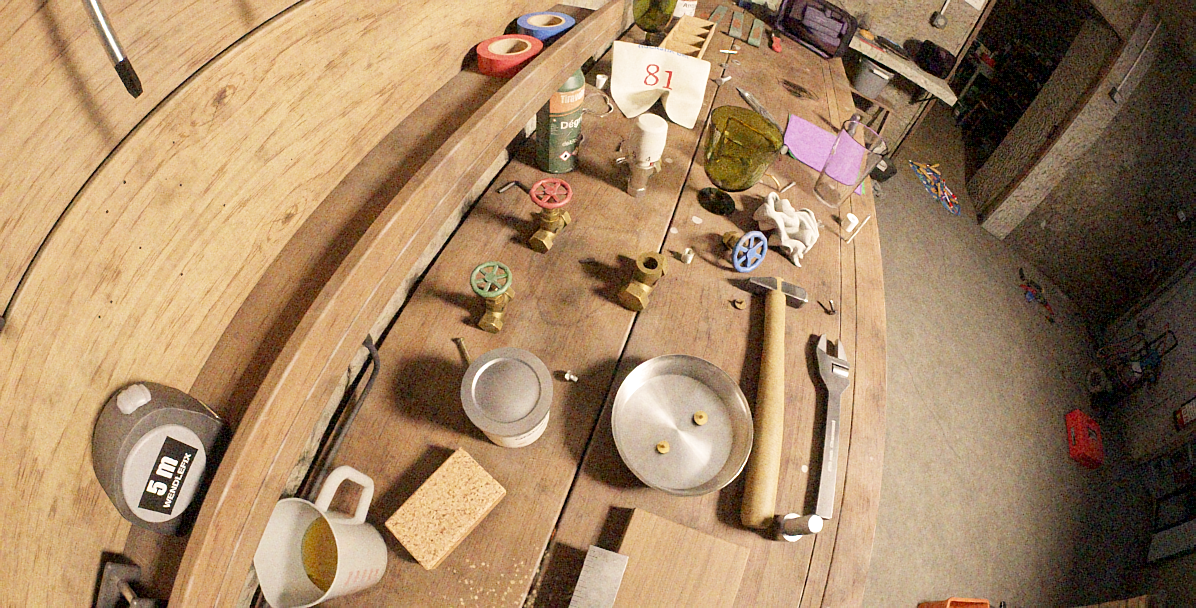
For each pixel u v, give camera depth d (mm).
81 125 64
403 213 215
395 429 414
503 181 592
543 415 363
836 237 617
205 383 177
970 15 1227
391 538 363
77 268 85
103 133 77
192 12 90
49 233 68
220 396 176
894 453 1381
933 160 2541
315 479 377
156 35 79
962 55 1470
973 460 1390
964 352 1660
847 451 451
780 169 681
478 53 314
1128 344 1711
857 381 496
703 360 441
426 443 412
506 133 296
